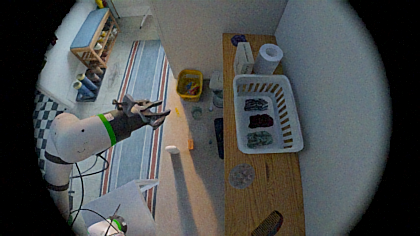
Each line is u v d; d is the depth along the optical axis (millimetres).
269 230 452
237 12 662
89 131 367
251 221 466
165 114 572
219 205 860
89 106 2037
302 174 513
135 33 2532
